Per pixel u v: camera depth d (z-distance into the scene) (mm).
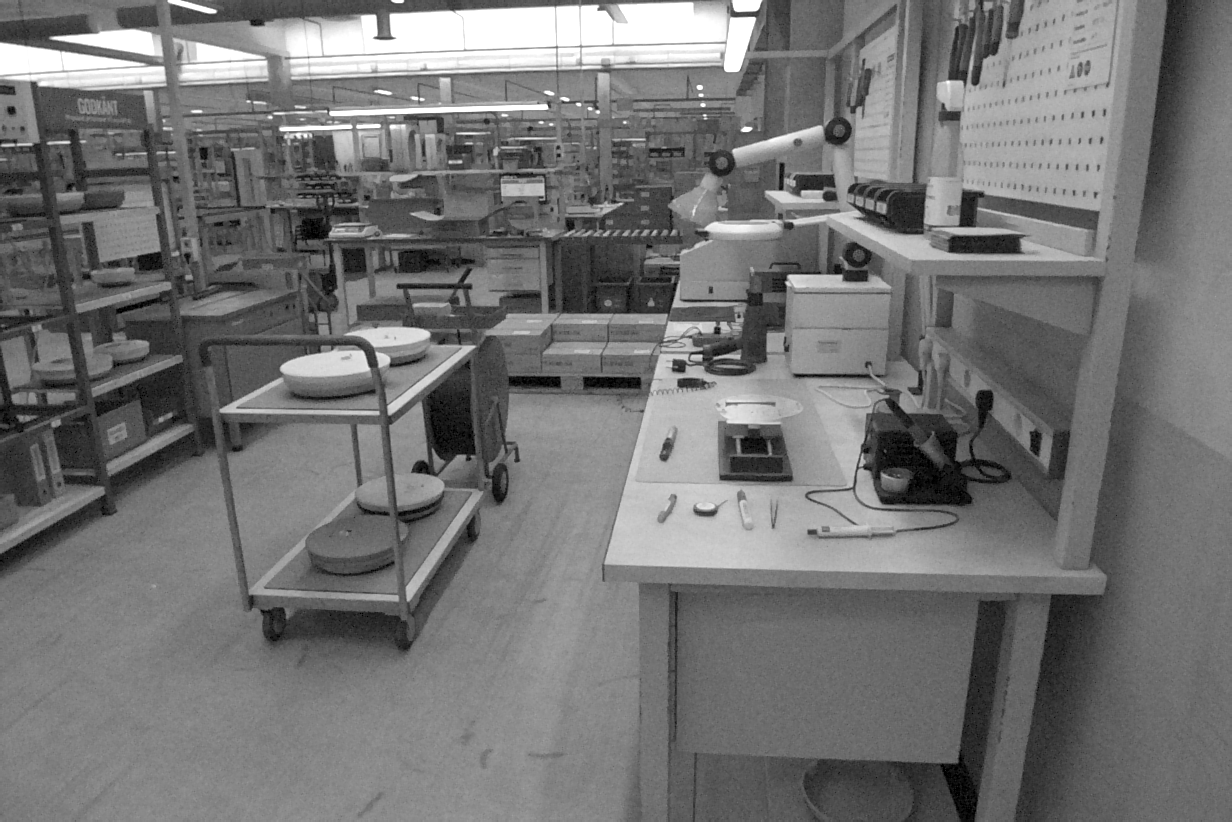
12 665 2623
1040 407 1357
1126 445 1242
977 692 1912
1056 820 1451
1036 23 1417
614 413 5205
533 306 7252
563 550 3398
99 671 2596
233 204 12962
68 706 2422
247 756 2219
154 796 2070
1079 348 1412
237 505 3883
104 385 3807
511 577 3184
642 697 1438
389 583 2719
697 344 2767
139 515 3780
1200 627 1036
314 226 12452
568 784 2115
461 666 2623
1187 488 1075
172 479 4215
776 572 1282
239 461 4461
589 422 5036
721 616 1446
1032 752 1573
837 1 3999
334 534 2878
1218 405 1010
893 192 1481
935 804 1760
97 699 2456
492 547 3433
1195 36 1055
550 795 2078
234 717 2380
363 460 4452
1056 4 1330
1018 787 1418
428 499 3182
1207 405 1033
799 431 1910
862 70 2793
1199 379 1052
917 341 2543
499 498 3825
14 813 2002
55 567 3285
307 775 2150
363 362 2687
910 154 2389
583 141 11489
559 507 3818
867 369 2350
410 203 7358
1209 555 1021
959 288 1172
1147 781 1149
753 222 2071
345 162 12309
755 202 8502
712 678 1483
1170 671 1102
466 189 7447
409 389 2709
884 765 1835
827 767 1860
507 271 6959
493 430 4039
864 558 1309
